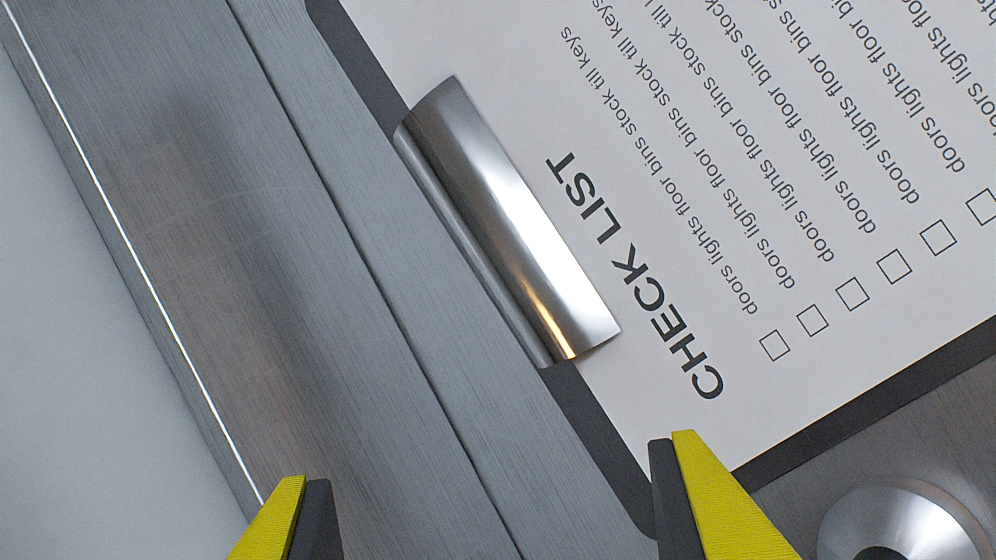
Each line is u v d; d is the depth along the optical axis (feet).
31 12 1.566
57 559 1.375
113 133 1.570
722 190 1.384
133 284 1.535
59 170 1.558
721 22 1.337
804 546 1.450
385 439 1.639
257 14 1.740
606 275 1.497
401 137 1.566
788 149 1.329
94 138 1.551
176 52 1.676
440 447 1.687
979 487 1.315
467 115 1.543
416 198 1.657
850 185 1.300
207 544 1.486
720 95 1.358
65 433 1.435
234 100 1.704
